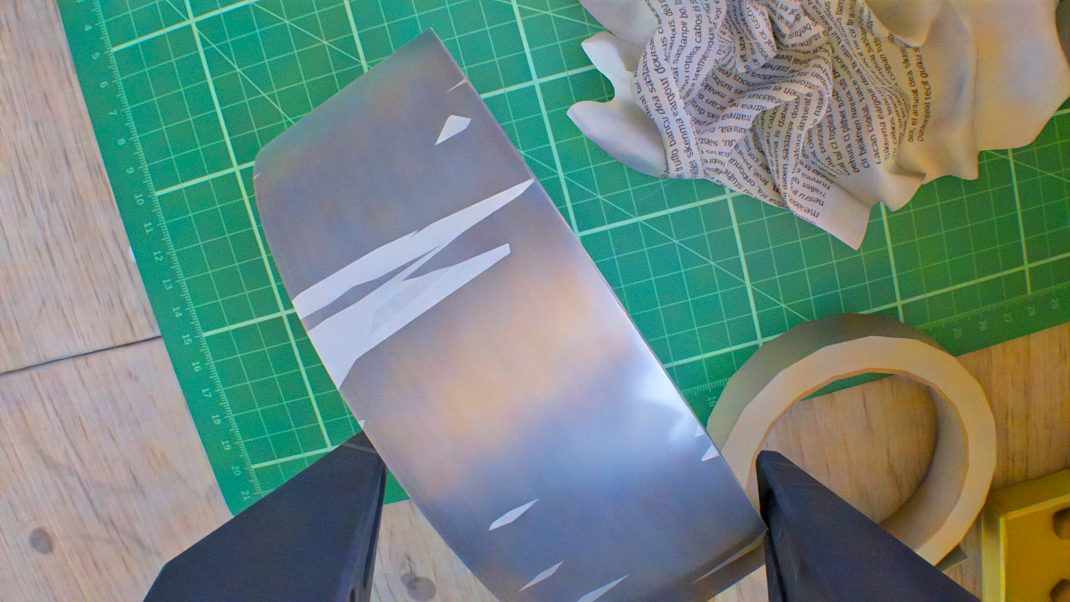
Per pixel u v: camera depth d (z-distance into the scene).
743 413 0.280
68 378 0.311
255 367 0.305
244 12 0.277
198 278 0.298
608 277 0.296
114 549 0.327
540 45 0.279
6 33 0.282
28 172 0.293
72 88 0.286
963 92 0.260
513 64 0.280
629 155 0.255
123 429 0.315
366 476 0.148
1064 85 0.250
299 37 0.279
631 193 0.289
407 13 0.277
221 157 0.288
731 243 0.292
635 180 0.288
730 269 0.294
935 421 0.310
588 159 0.287
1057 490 0.301
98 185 0.294
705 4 0.243
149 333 0.306
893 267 0.293
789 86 0.251
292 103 0.284
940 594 0.126
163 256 0.296
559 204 0.290
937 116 0.272
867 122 0.261
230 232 0.294
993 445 0.284
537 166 0.288
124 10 0.277
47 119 0.289
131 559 0.328
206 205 0.292
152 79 0.282
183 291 0.299
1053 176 0.285
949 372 0.276
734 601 0.328
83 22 0.278
